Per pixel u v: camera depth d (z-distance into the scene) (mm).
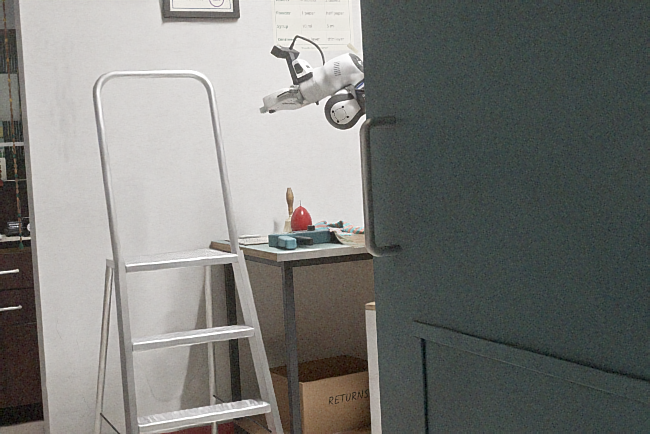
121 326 2509
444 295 1066
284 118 3262
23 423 4040
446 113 1035
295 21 3265
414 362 1131
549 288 897
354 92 2634
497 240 967
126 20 3031
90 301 3016
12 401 3994
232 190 3195
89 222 3006
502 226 957
